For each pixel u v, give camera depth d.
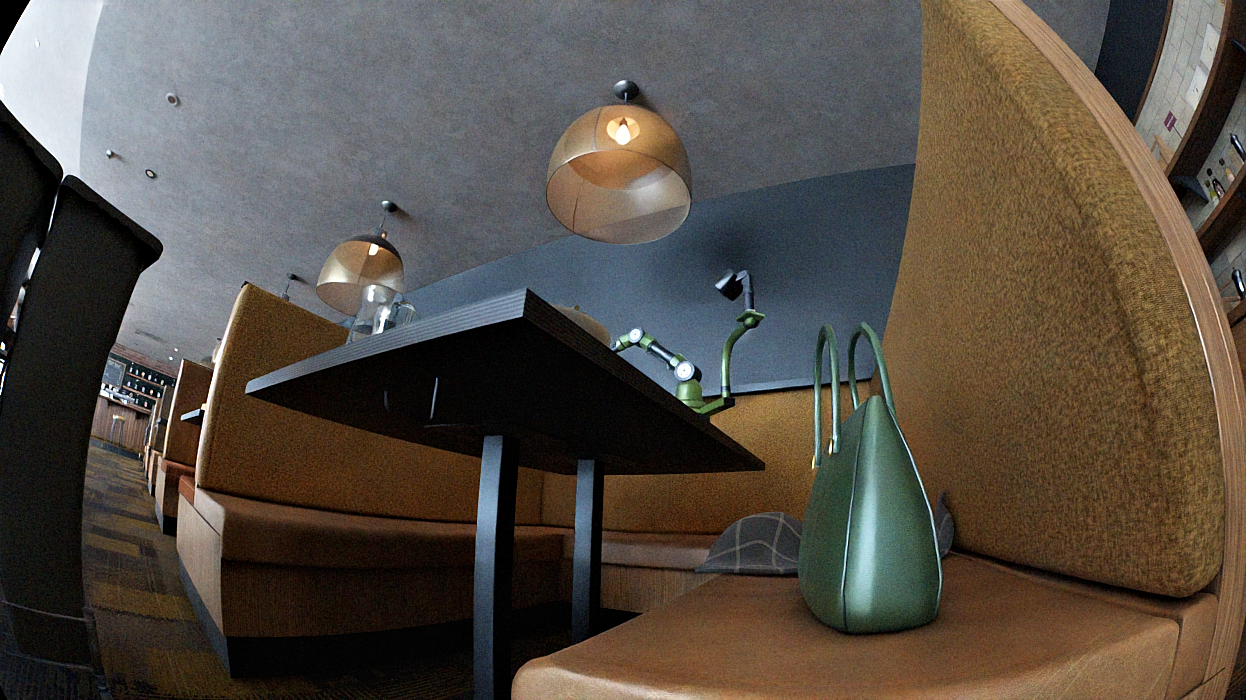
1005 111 0.266
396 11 1.358
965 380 0.566
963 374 0.573
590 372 0.501
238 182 2.189
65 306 0.222
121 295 0.343
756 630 0.345
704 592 0.549
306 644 0.752
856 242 2.252
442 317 0.414
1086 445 0.235
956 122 0.393
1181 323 0.126
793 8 1.418
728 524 1.999
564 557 1.790
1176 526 0.105
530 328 0.385
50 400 0.194
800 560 0.467
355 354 0.482
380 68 1.658
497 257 3.516
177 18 0.779
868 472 0.334
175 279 3.287
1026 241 0.305
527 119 2.141
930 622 0.280
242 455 0.994
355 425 0.966
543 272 3.238
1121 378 0.181
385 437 1.562
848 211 2.328
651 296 2.736
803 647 0.281
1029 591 0.279
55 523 0.168
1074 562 0.238
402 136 2.155
